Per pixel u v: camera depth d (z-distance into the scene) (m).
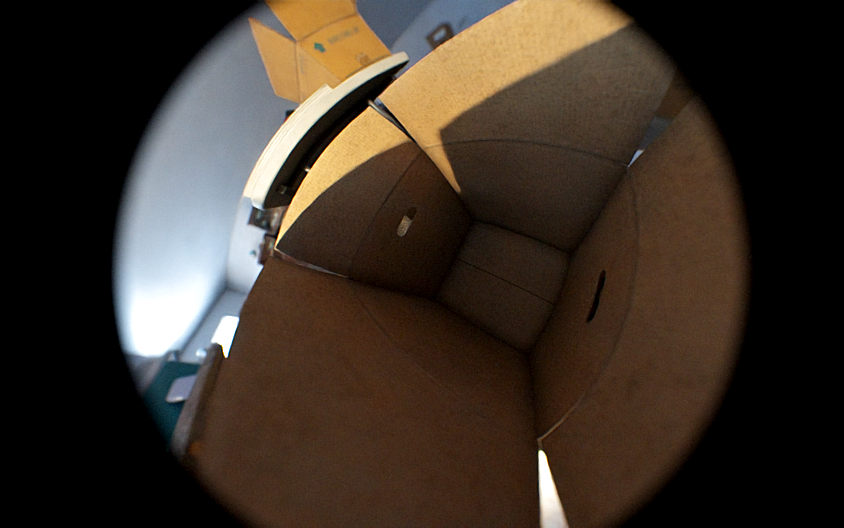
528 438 0.059
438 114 0.177
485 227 0.597
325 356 0.096
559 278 0.385
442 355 0.212
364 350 0.140
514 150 0.187
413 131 0.250
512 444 0.054
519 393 0.149
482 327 0.499
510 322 0.450
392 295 0.393
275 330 0.073
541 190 0.241
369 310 0.240
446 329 0.343
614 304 0.072
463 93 0.112
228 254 1.032
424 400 0.104
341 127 0.427
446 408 0.100
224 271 0.960
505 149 0.197
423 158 0.327
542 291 0.414
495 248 0.552
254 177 0.117
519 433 0.068
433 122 0.204
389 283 0.426
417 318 0.325
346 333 0.149
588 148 0.078
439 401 0.108
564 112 0.061
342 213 0.260
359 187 0.261
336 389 0.071
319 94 0.107
